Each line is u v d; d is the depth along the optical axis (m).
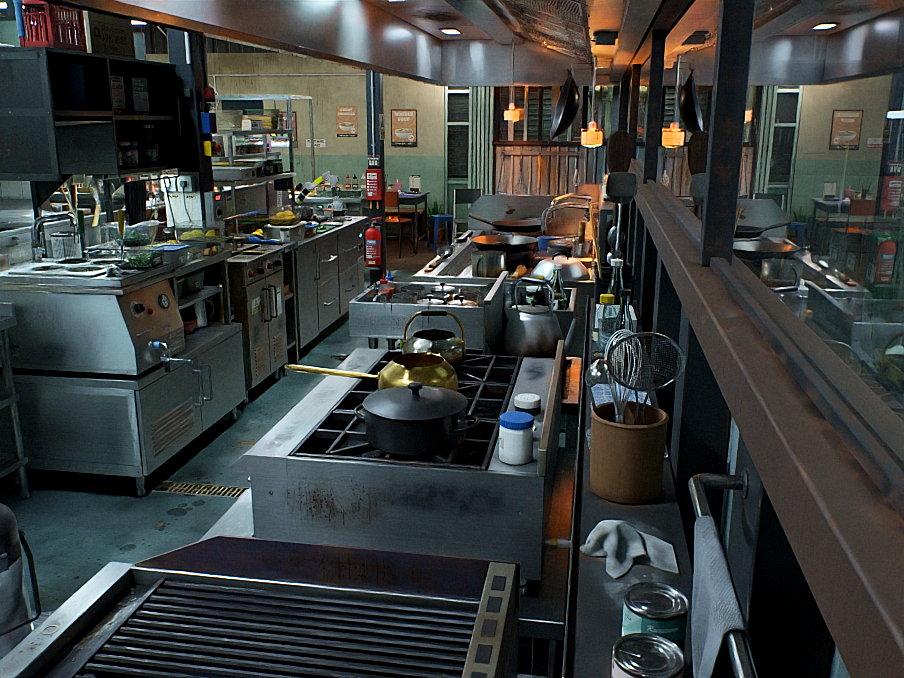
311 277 6.046
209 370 4.224
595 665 1.041
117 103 4.110
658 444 1.457
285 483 1.873
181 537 3.442
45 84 3.374
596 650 1.070
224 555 1.441
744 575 0.889
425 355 2.271
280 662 1.249
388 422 1.826
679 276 1.576
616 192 2.848
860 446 0.642
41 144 3.446
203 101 4.450
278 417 4.833
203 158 4.539
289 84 11.712
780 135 7.738
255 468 1.875
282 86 11.736
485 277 4.895
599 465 1.485
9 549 1.422
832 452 0.666
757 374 0.871
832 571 0.543
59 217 3.977
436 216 10.967
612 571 1.248
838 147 7.679
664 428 1.462
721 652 0.810
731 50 1.415
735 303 1.210
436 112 11.462
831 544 0.548
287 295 5.566
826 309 7.231
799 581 0.849
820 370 0.824
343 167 11.881
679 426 1.564
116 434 3.722
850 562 0.508
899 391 5.334
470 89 10.987
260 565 1.434
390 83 11.469
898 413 0.756
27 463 3.841
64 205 7.488
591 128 5.549
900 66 7.369
